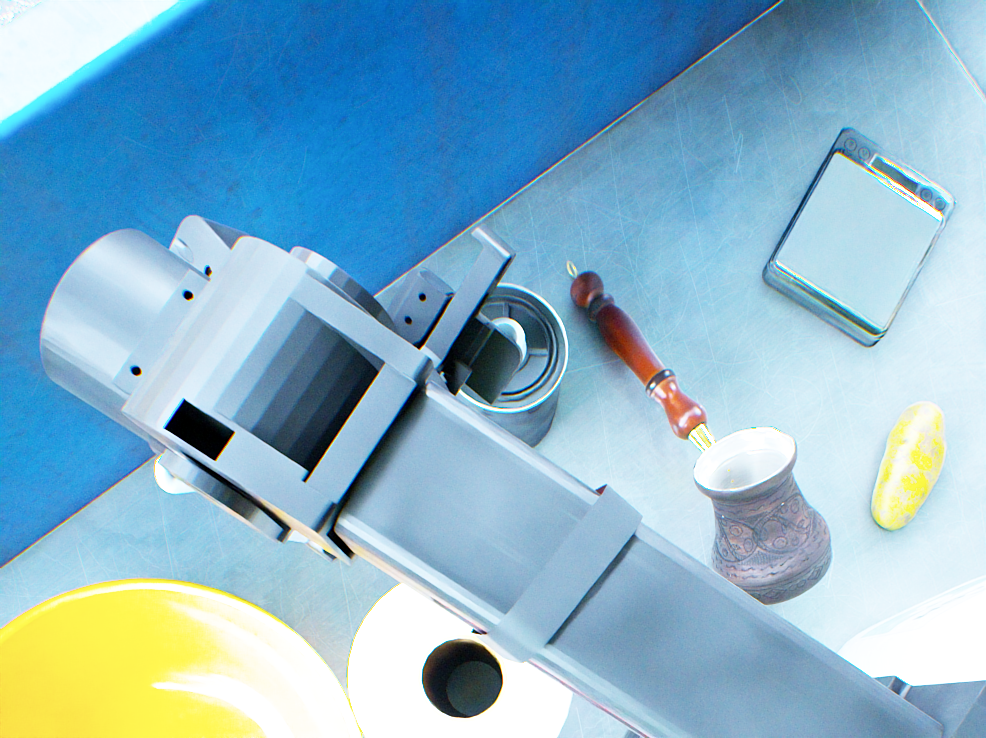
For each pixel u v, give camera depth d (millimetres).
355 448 261
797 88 734
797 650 282
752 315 734
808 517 662
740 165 729
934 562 759
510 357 435
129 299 314
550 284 713
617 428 723
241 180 484
